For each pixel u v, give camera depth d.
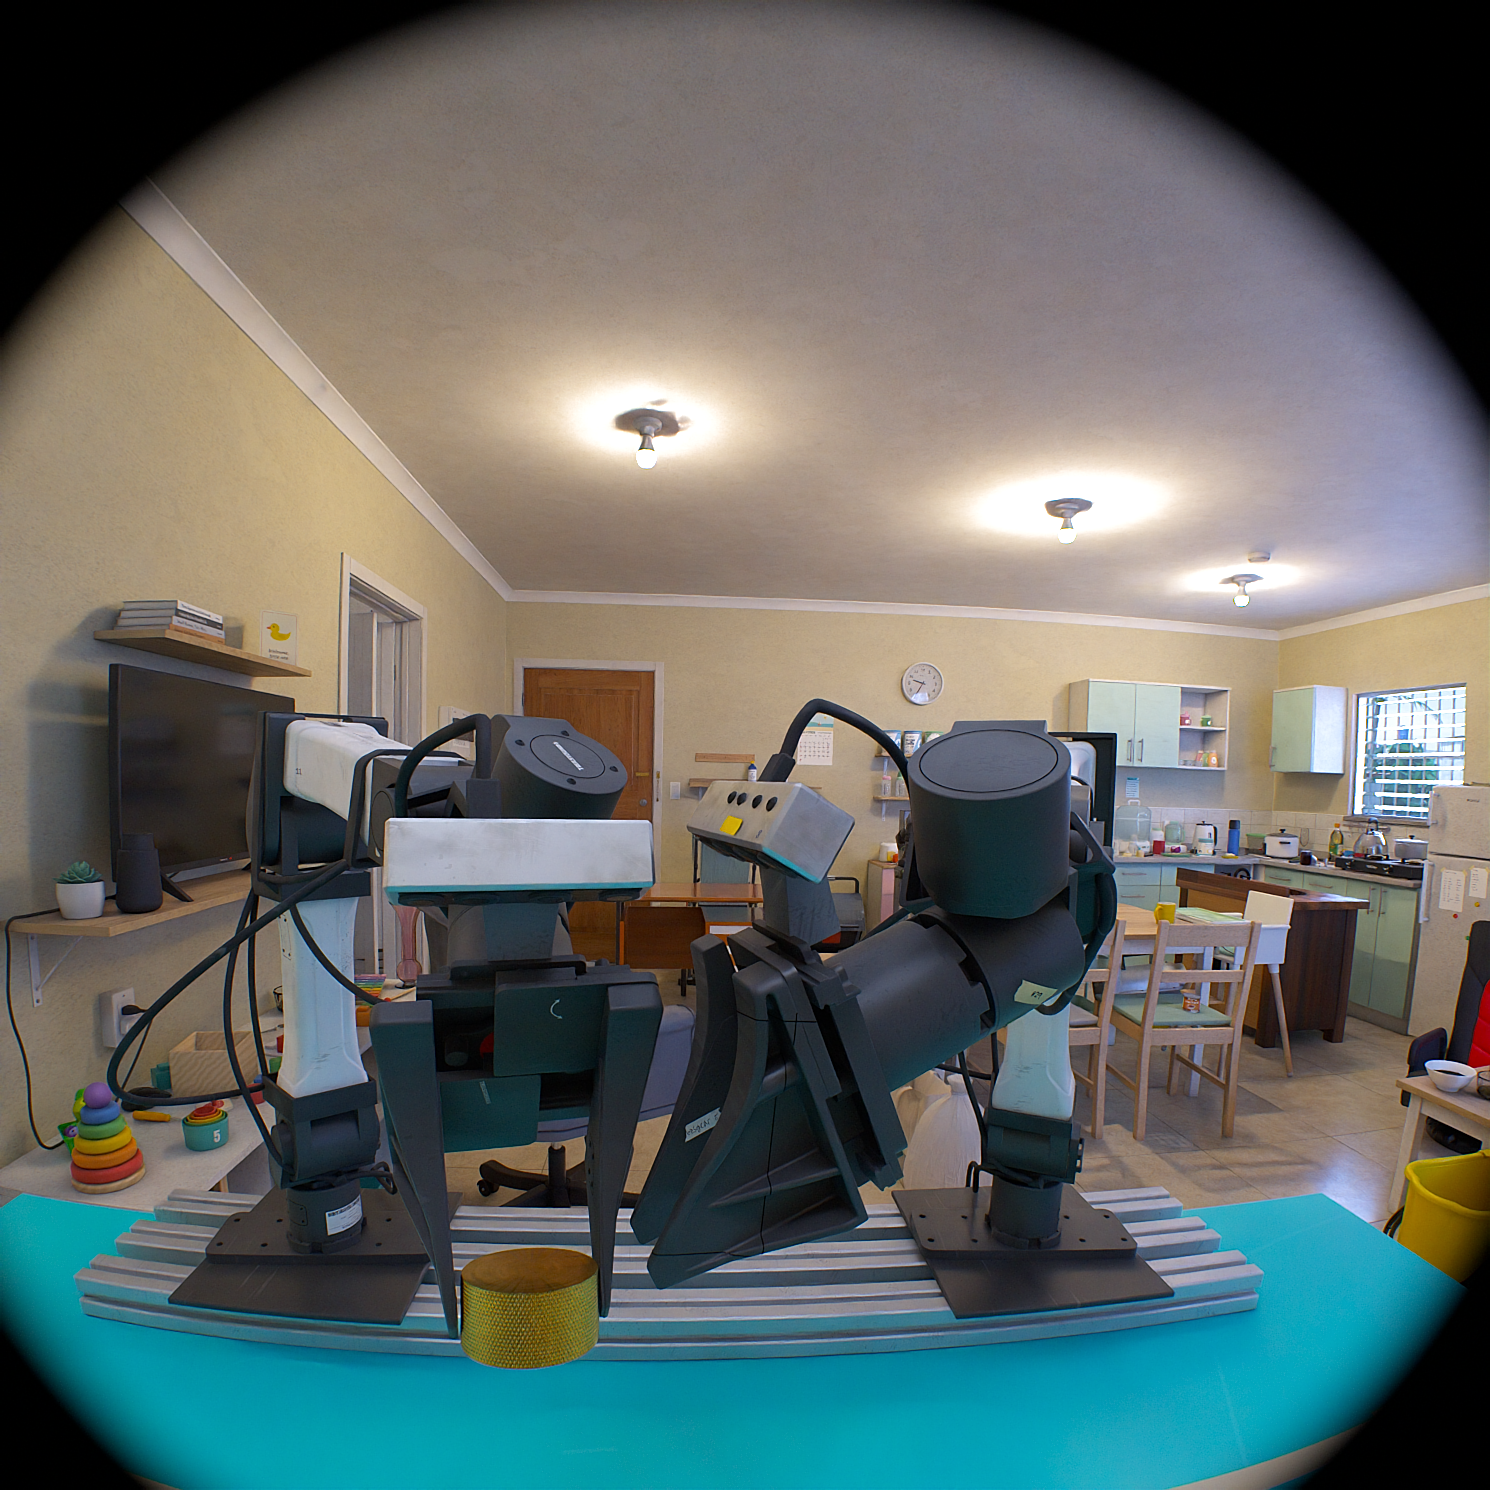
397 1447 0.471
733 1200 0.265
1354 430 2.249
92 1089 1.149
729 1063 0.302
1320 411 2.168
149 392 1.504
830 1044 0.281
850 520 3.597
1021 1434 0.496
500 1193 2.345
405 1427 0.490
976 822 0.256
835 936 4.757
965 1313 0.574
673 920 4.163
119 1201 1.110
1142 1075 2.745
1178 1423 0.489
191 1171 1.234
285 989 0.596
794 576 4.629
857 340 2.057
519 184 1.447
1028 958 0.291
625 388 2.372
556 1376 0.555
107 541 1.434
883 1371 0.567
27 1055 1.245
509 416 2.564
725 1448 0.490
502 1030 0.282
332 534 2.514
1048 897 0.277
